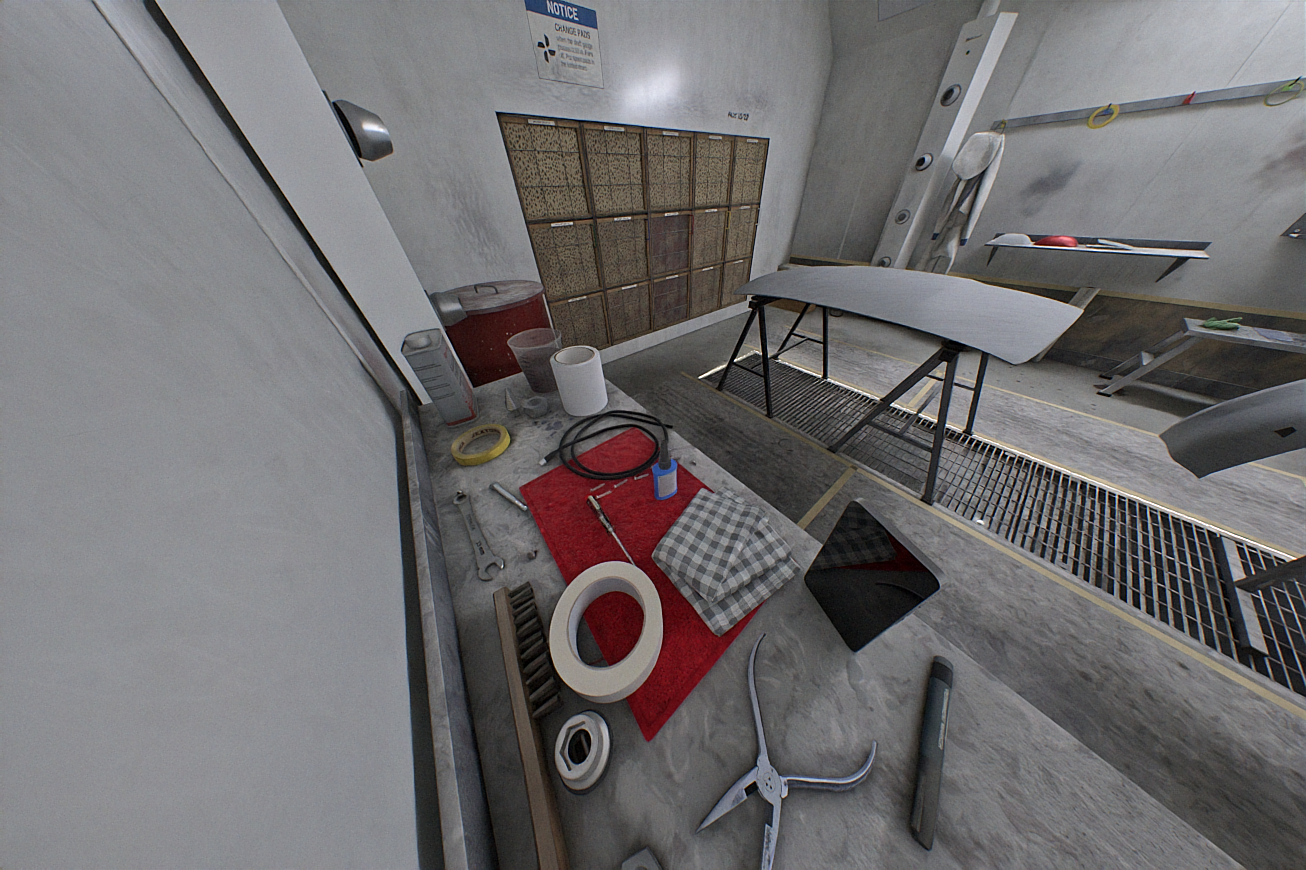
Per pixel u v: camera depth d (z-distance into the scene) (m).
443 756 0.215
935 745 0.234
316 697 0.174
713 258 3.046
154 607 0.127
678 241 2.680
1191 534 1.271
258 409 0.242
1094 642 0.981
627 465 0.501
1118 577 1.199
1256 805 0.719
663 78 1.983
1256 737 0.805
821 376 2.426
